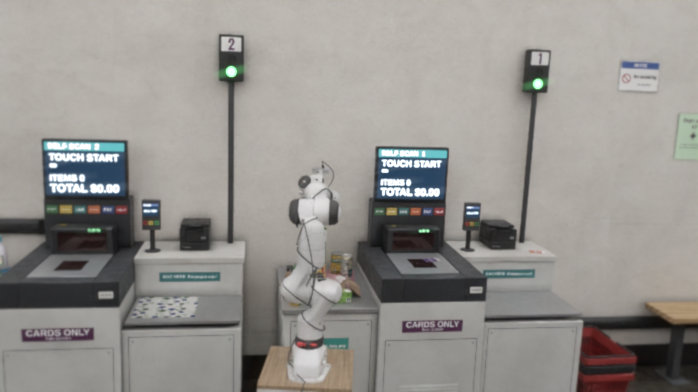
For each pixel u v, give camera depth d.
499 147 3.696
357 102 3.523
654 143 3.840
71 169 3.194
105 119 3.338
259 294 3.634
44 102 3.278
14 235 3.373
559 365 3.212
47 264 2.985
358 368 3.070
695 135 3.866
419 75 3.549
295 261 3.631
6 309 2.733
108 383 2.855
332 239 3.641
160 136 3.396
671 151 3.867
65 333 2.786
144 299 3.138
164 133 3.396
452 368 3.102
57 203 3.223
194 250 3.313
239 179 3.500
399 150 3.433
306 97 3.476
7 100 3.250
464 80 3.593
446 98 3.596
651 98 3.785
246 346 3.677
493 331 3.122
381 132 3.574
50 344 2.785
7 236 3.368
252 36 3.376
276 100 3.454
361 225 3.653
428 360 3.075
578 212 3.845
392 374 3.059
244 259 3.250
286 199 3.560
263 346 3.693
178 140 3.414
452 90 3.593
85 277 2.819
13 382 2.790
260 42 3.388
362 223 3.652
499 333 3.129
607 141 3.792
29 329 2.759
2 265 3.095
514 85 3.643
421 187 3.489
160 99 3.362
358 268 3.609
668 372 3.945
